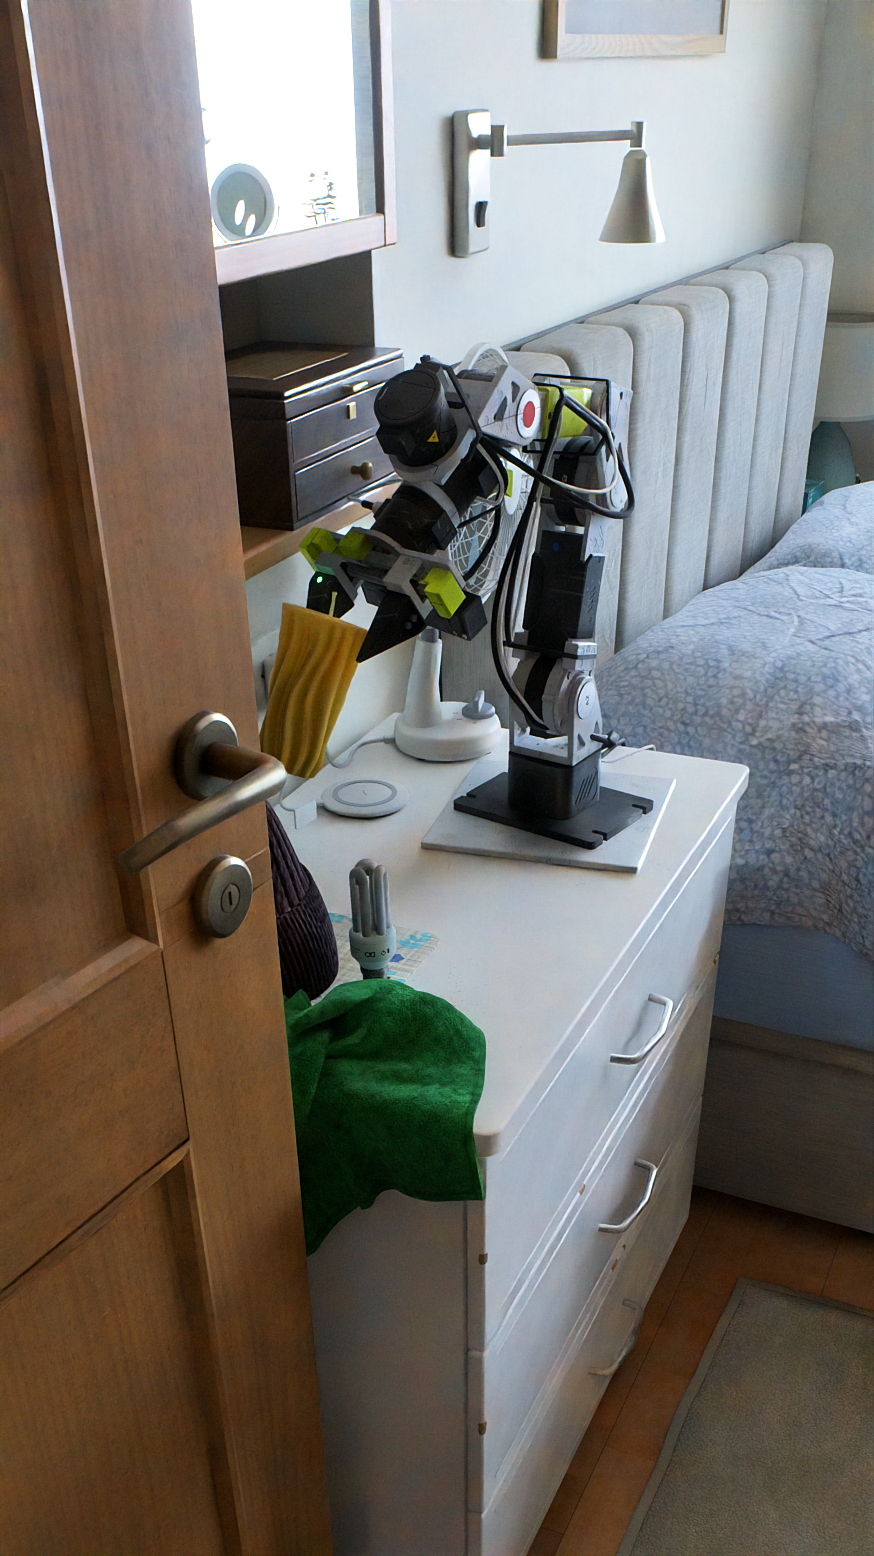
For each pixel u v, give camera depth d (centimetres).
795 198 309.8
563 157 195.9
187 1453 109.4
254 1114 101.6
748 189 277.0
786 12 272.5
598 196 210.2
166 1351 102.5
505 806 156.5
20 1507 93.2
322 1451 127.9
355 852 152.0
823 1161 210.7
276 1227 109.0
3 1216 82.1
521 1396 143.6
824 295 282.3
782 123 287.5
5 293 64.7
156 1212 96.3
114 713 77.4
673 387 219.1
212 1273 103.1
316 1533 132.1
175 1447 107.6
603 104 204.0
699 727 186.7
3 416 66.6
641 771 168.1
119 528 73.8
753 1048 206.8
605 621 218.5
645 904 142.0
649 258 235.9
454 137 165.9
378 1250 125.2
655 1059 163.9
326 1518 133.0
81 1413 95.9
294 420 120.1
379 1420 138.6
